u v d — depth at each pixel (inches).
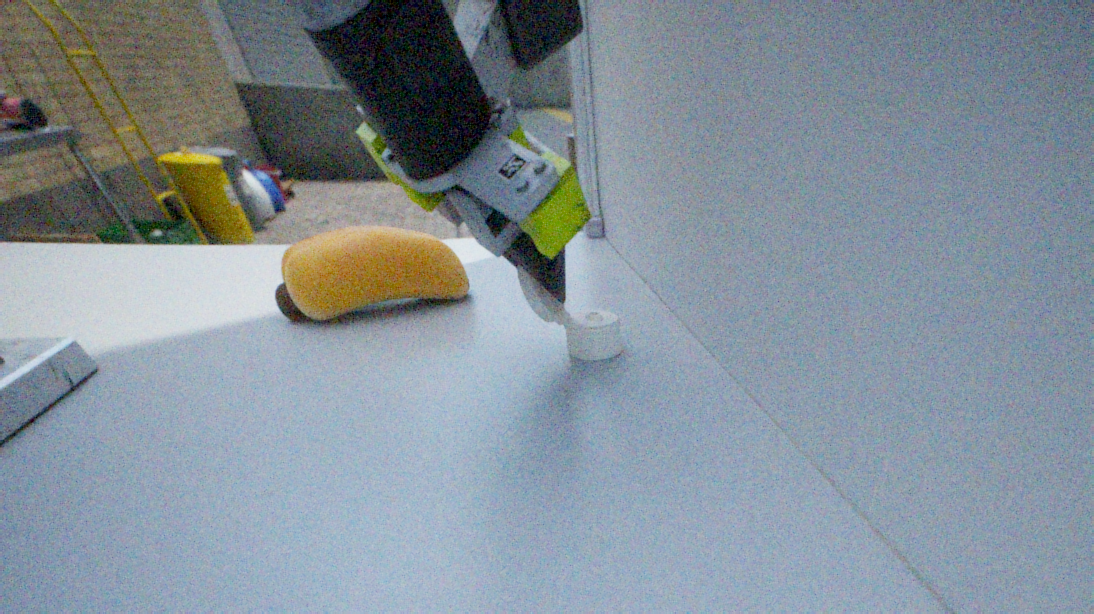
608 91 18.26
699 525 8.37
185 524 8.48
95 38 145.64
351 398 11.80
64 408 11.25
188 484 9.30
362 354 13.65
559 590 7.35
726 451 10.01
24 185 109.46
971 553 6.48
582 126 21.08
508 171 8.97
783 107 8.57
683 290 14.68
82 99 133.61
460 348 13.93
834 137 7.51
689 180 12.80
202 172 151.06
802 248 8.72
